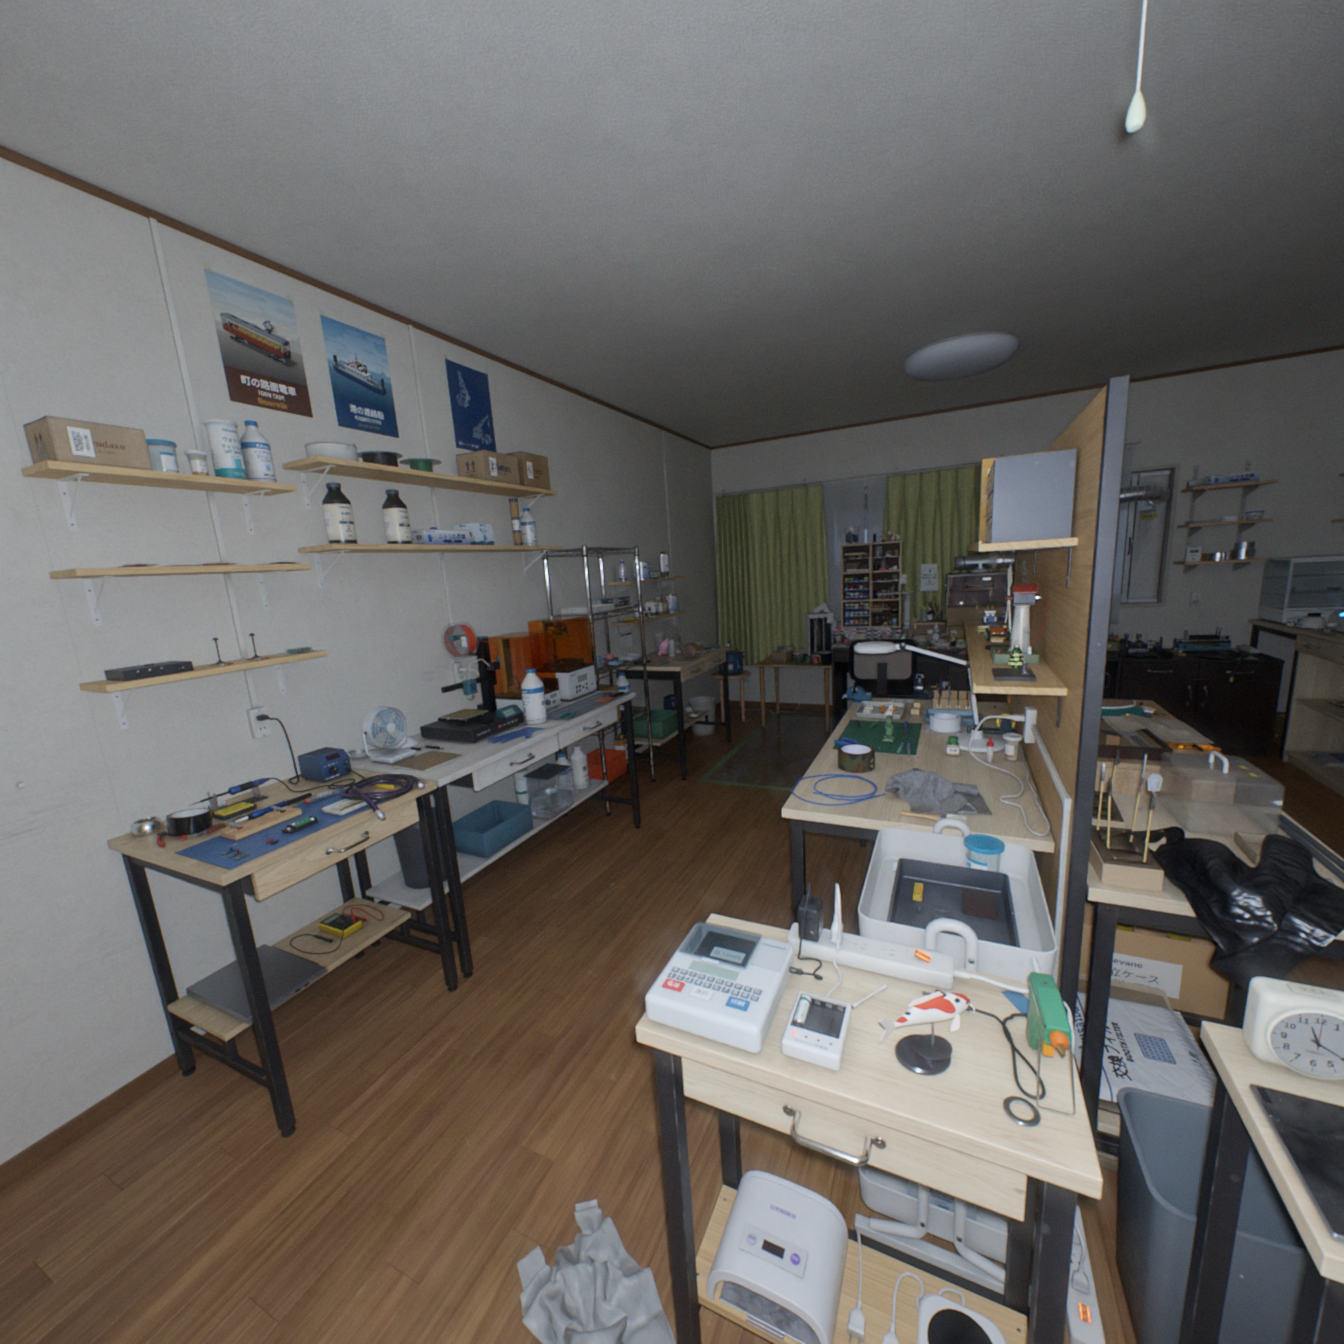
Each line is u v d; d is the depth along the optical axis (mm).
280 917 1942
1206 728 3583
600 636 3660
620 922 2270
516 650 2798
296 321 1931
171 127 1305
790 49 1208
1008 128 1477
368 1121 1492
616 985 1925
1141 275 2351
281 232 1710
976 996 830
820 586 4975
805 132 1445
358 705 2175
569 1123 1451
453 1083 1589
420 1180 1336
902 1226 1082
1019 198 1777
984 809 1414
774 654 4742
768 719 5062
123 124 1288
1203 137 1557
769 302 2378
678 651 4169
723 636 5440
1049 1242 638
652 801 3435
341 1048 1735
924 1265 987
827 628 4684
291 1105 1467
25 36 1077
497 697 2629
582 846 2924
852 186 1668
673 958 884
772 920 2220
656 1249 1171
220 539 1742
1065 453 1132
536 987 1940
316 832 1493
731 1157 1105
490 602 2781
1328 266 2380
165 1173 1391
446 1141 1425
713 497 5277
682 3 1095
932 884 1211
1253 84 1384
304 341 1958
